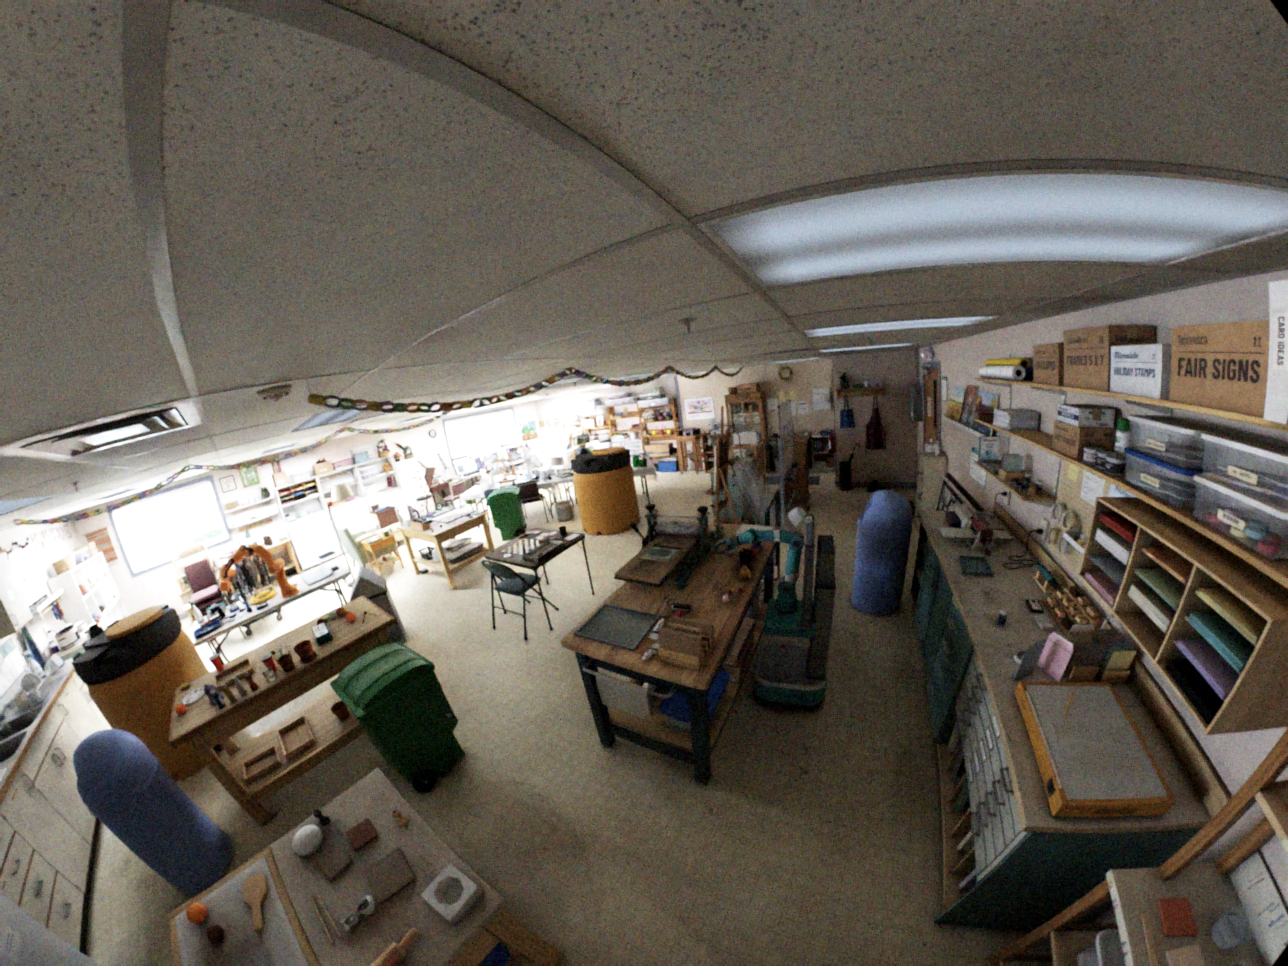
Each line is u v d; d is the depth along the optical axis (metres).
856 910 0.827
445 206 0.339
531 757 1.943
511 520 5.842
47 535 1.661
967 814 0.853
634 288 0.845
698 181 0.375
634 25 0.147
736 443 6.108
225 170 0.153
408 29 0.116
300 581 3.265
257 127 0.134
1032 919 0.424
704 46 0.167
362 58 0.124
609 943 0.899
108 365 0.296
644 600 2.043
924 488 3.689
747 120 0.256
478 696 2.514
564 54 0.168
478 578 4.631
